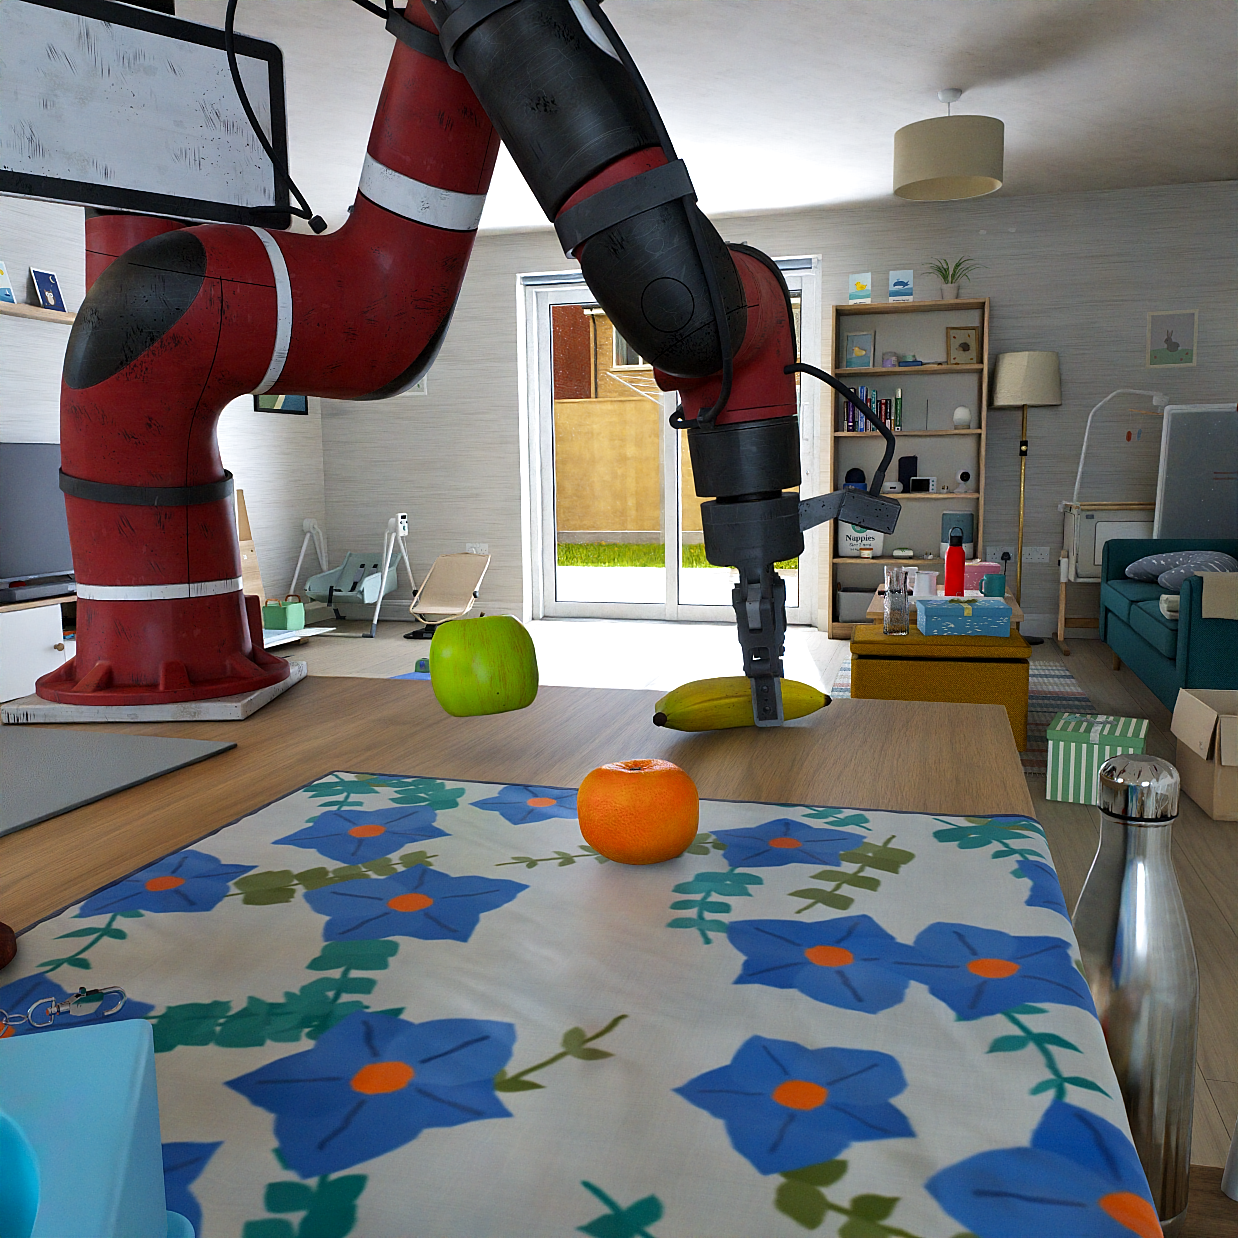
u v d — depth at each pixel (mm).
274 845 603
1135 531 5383
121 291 843
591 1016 411
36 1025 393
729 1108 351
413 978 443
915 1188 311
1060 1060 372
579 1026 404
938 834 606
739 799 678
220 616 961
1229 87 4203
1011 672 3456
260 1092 363
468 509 6963
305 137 4677
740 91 4175
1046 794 3177
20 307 4676
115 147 905
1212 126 4693
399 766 764
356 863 574
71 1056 228
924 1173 317
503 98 672
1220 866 2640
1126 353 5833
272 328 886
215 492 950
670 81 4056
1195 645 3381
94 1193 185
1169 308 5751
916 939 473
